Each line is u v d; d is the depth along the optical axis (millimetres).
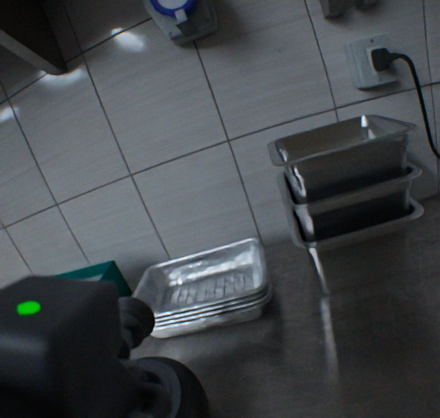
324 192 308
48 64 410
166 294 472
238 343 354
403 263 339
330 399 239
